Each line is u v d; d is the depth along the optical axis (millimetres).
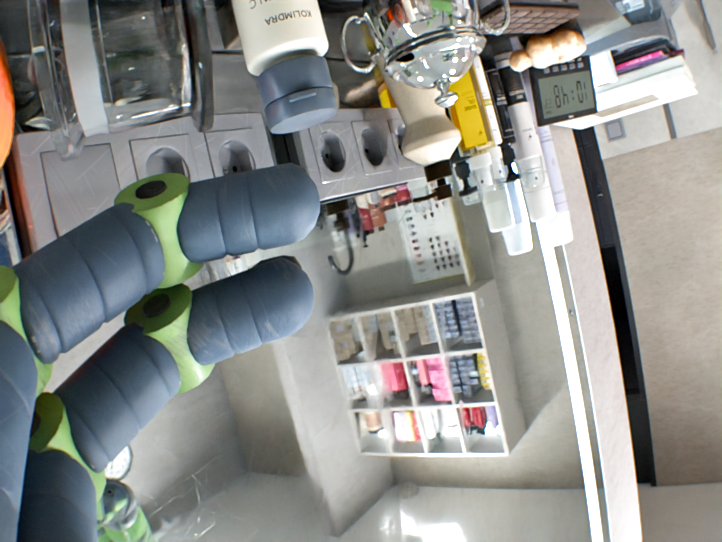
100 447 85
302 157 525
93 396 86
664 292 2283
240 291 101
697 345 2225
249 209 97
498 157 789
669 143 2143
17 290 75
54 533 66
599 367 1336
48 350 79
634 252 2337
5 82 233
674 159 2144
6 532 51
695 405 2271
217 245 98
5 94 232
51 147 332
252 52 252
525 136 866
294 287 103
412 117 587
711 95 1978
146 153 389
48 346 79
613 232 2379
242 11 251
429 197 599
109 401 87
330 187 546
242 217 96
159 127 402
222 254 100
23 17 296
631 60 1100
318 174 535
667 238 2231
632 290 2375
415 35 396
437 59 403
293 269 105
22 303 75
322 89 255
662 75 1029
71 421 83
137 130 386
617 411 1432
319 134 544
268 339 104
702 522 2036
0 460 55
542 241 1039
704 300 2173
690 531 2020
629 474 1478
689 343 2247
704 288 2165
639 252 2323
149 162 410
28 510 67
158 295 103
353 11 490
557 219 973
